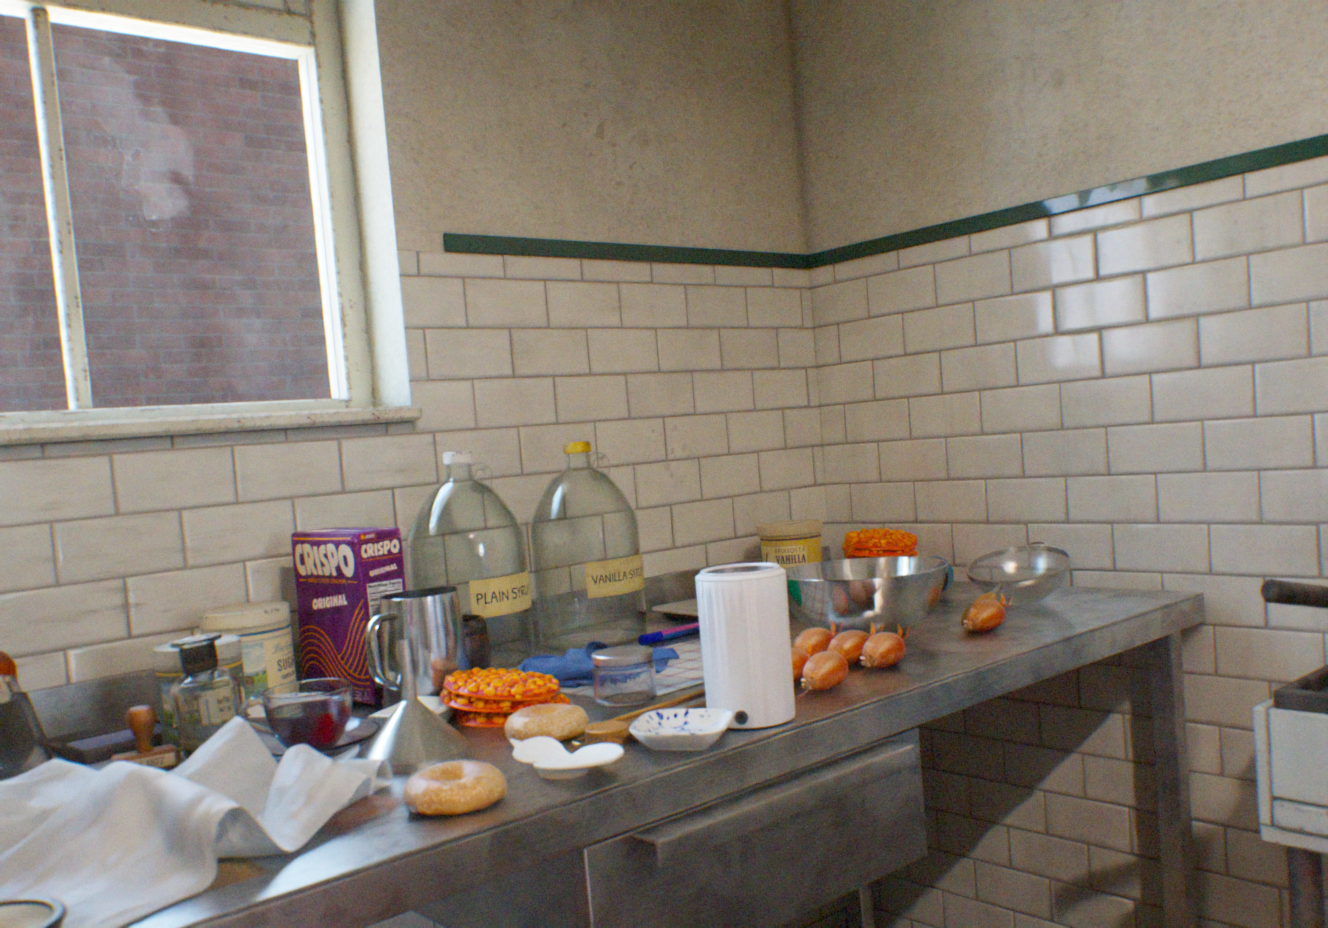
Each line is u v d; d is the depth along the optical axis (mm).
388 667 1354
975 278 2000
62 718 1390
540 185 1869
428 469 1730
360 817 971
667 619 1903
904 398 2140
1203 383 1726
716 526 2111
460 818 949
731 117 2149
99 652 1432
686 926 1069
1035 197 1903
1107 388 1840
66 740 1352
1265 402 1662
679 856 1019
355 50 1735
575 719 1177
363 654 1404
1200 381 1729
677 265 2055
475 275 1786
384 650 1359
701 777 1075
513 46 1838
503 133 1824
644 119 2012
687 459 2069
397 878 873
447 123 1759
